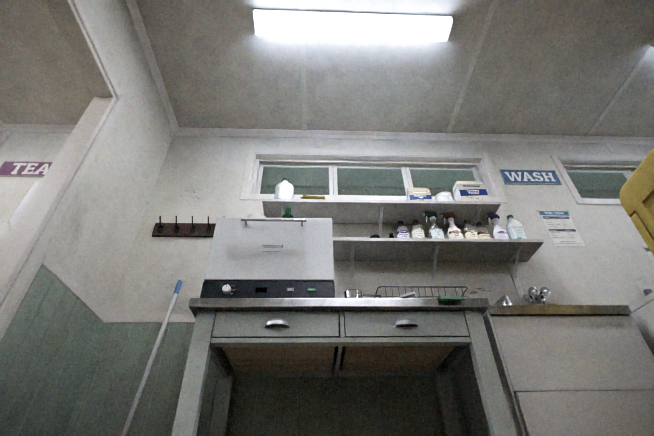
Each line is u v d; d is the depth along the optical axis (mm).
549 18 2369
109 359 1900
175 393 1816
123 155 2206
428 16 2315
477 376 1400
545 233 2523
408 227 2506
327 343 1442
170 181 2673
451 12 2329
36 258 1501
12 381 1402
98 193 1955
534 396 1362
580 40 2484
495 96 2806
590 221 2605
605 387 1407
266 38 2433
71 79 2632
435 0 2272
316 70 2615
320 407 1804
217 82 2672
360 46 2487
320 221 1790
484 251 2268
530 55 2559
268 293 1547
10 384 1393
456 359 1685
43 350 1562
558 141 3115
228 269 1609
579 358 1471
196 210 2521
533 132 3081
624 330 1551
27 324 1473
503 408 1308
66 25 1777
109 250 2065
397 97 2797
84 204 1837
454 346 1579
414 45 2488
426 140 3067
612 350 1497
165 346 1952
